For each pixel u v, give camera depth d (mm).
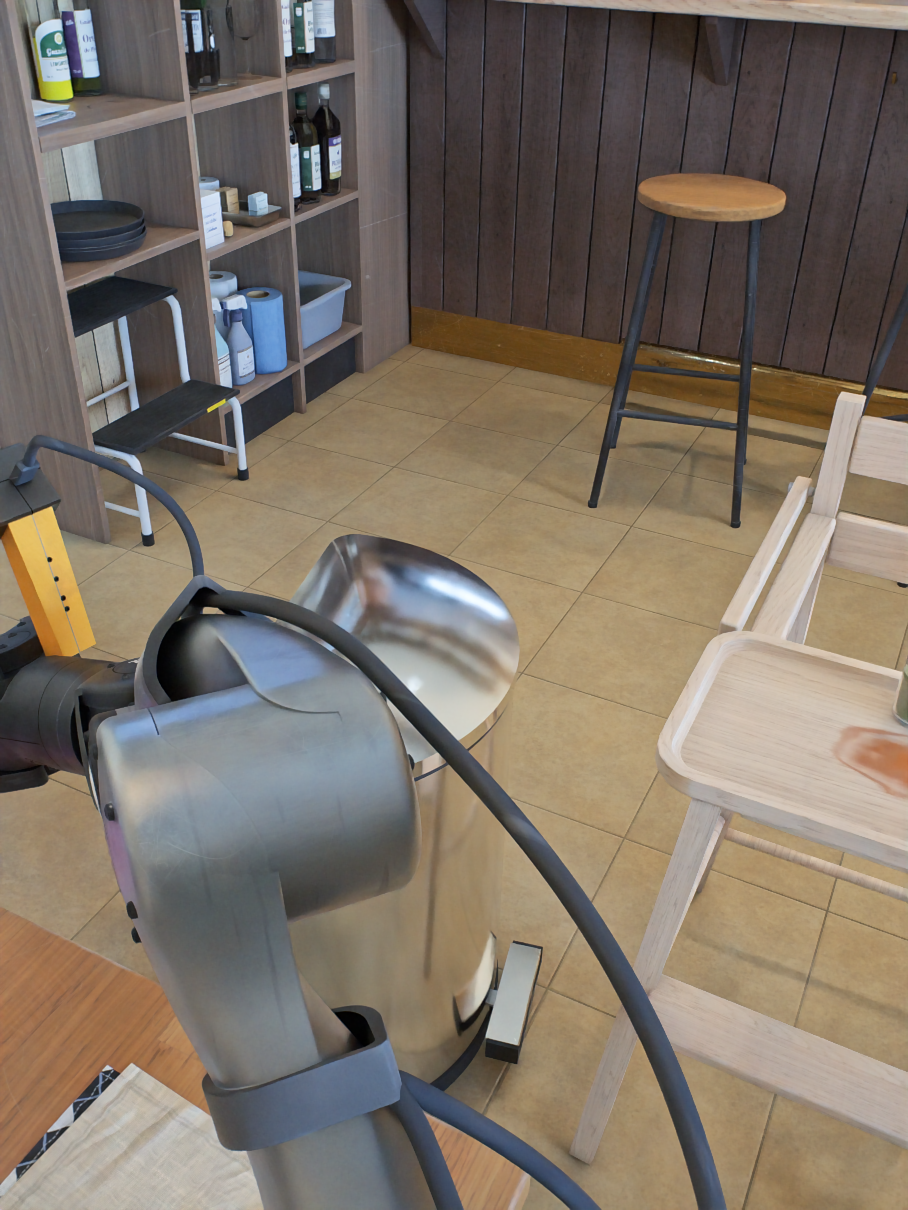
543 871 273
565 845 1836
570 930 1690
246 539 2637
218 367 2812
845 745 902
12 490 619
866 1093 1131
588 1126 1358
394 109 3239
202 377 2830
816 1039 1182
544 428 3182
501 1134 293
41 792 1917
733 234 3041
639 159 3070
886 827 826
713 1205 245
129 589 2450
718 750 895
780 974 1630
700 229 3075
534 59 3048
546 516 2756
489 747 1204
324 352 3249
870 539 1249
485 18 3061
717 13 2580
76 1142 633
